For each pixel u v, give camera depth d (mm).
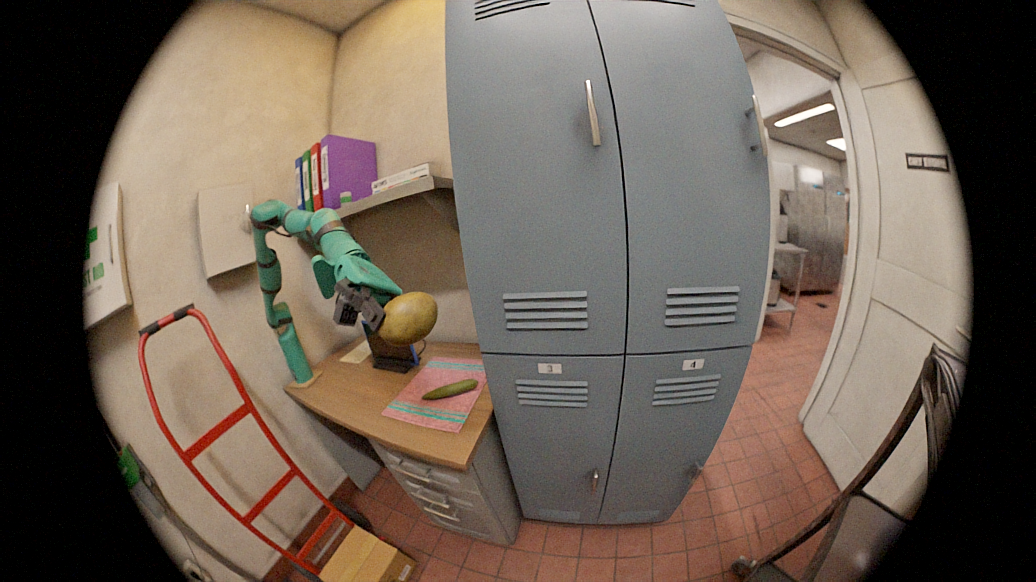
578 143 362
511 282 465
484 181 416
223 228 406
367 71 730
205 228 331
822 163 2093
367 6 536
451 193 811
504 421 587
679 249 378
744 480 717
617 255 407
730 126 282
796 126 1623
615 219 389
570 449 575
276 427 605
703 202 343
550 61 318
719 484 767
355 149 733
